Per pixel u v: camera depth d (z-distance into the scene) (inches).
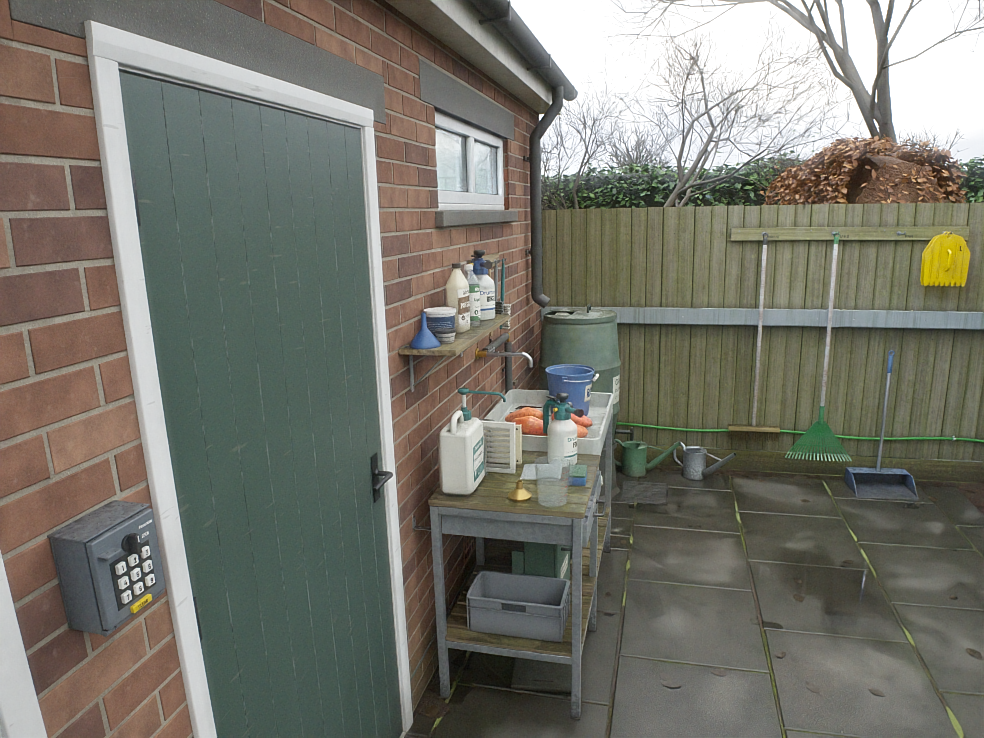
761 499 163.40
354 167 72.53
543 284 184.31
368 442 78.46
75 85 37.44
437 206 99.06
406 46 85.55
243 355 54.40
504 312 130.96
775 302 170.27
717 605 119.96
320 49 64.15
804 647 107.19
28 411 35.45
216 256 50.64
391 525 84.87
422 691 99.21
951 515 150.64
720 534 146.45
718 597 122.46
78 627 37.84
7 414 34.23
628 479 178.50
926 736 87.12
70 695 38.27
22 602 35.33
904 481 168.08
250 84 52.78
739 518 153.63
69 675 38.37
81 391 38.87
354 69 71.30
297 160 61.26
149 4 42.48
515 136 147.44
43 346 36.20
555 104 152.27
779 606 118.85
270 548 59.02
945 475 168.95
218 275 50.97
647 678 101.63
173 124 45.46
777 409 176.05
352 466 74.55
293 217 61.04
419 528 93.09
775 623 113.95
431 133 95.40
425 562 99.02
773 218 165.55
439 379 102.50
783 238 165.07
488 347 124.09
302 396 63.67
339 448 71.39
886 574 127.50
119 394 41.68
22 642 34.60
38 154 35.35
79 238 38.30
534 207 158.92
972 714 90.38
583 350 155.92
